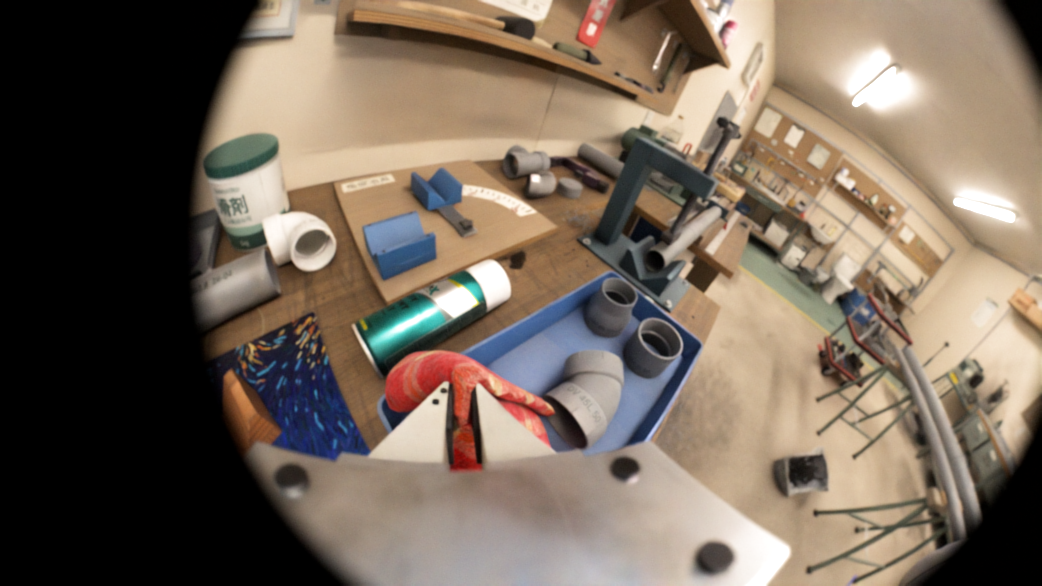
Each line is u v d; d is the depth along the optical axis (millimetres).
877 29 994
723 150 401
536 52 409
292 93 176
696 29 802
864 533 682
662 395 316
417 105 407
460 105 494
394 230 279
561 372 292
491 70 500
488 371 137
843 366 1792
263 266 122
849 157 3229
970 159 1190
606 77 606
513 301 349
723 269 743
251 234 136
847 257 3436
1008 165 743
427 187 364
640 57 869
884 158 2922
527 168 630
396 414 156
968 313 1930
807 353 2102
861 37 1199
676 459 971
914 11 620
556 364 298
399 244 256
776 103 3572
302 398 109
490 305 289
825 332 2623
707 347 1678
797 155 3599
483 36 310
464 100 495
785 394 1559
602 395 228
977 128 860
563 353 315
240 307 92
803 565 562
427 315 214
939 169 1871
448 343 254
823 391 1725
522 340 296
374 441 134
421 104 413
